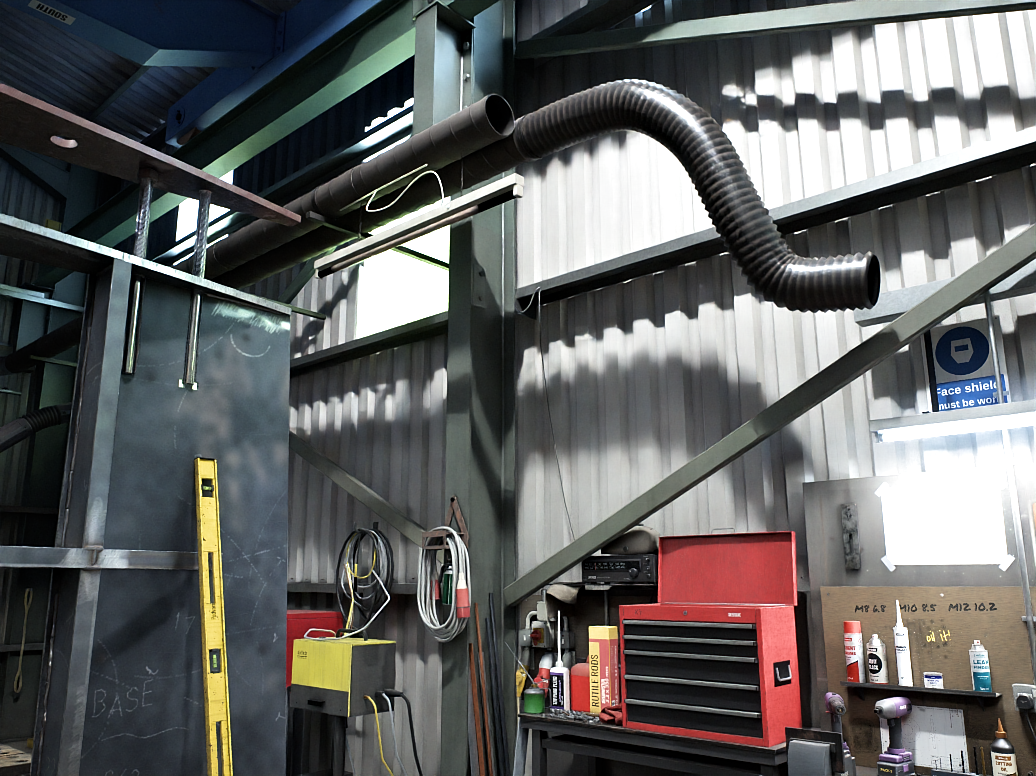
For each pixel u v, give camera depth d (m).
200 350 2.545
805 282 3.112
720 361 4.071
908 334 3.152
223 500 2.528
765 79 4.144
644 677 3.404
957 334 3.330
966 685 2.921
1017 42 3.400
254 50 5.790
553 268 4.913
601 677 3.708
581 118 3.709
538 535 4.672
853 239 3.698
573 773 4.186
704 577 3.695
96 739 2.158
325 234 4.976
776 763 3.001
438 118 4.610
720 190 3.261
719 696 3.193
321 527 6.130
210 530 2.407
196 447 2.488
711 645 3.250
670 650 3.368
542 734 3.764
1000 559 2.929
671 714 3.317
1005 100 3.359
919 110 3.631
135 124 9.313
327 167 6.698
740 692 3.138
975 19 3.491
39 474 8.855
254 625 2.542
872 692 3.128
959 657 2.950
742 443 3.546
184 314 2.523
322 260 4.634
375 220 4.716
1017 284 3.036
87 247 2.239
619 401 4.432
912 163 3.574
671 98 3.436
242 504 2.573
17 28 8.101
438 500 5.258
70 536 2.238
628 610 3.530
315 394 6.402
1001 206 3.305
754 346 3.945
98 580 2.131
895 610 3.122
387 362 5.859
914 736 3.005
